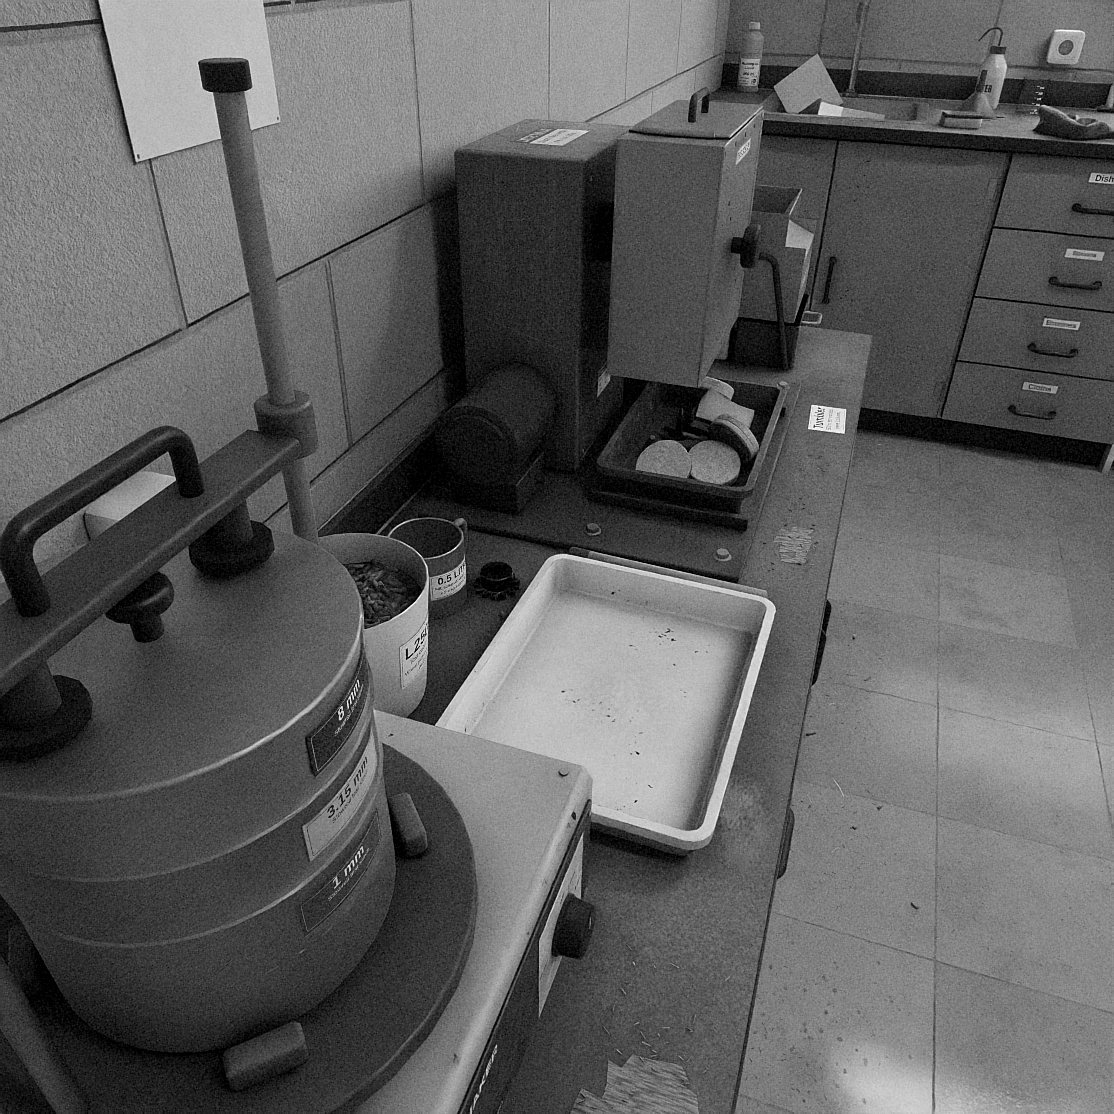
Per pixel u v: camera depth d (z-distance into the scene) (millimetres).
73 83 679
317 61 952
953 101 2778
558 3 1539
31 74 645
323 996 492
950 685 1921
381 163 1111
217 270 871
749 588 1117
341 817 448
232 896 412
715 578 1170
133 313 782
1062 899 1494
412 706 960
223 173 852
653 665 1031
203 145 820
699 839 782
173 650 426
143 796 359
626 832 820
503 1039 560
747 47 2805
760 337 1728
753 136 1228
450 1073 501
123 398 790
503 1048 565
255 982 451
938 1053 1285
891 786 1691
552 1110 642
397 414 1283
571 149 1168
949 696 1893
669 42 2268
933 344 2637
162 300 811
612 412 1508
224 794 380
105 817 363
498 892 594
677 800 870
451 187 1301
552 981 675
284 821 409
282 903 435
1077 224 2355
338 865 460
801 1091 1241
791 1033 1307
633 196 1102
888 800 1663
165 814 371
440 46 1190
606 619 1099
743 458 1342
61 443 736
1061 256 2407
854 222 2533
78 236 712
